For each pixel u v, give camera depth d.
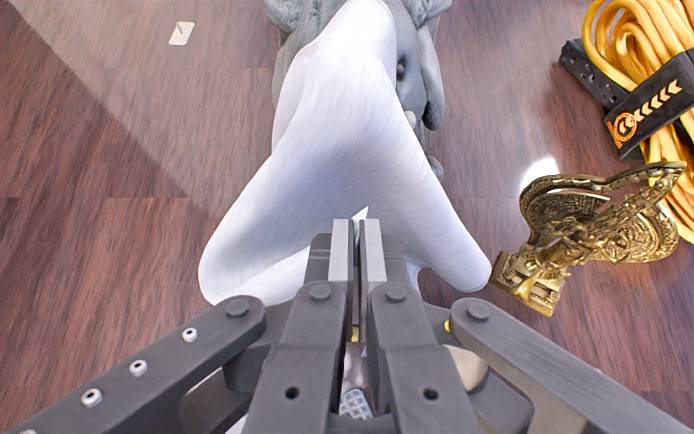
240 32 0.510
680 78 0.332
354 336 0.311
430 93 0.262
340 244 0.111
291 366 0.064
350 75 0.123
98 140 0.439
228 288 0.173
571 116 0.447
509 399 0.087
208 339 0.075
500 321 0.082
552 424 0.068
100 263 0.378
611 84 0.410
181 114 0.454
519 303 0.358
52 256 0.382
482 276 0.227
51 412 0.061
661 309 0.355
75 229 0.394
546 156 0.425
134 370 0.067
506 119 0.446
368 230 0.118
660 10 0.357
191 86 0.472
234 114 0.453
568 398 0.066
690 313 0.353
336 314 0.083
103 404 0.062
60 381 0.334
